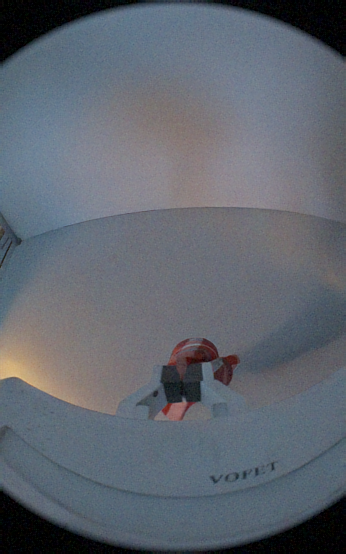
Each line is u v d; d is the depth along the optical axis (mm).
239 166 388
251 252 415
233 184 440
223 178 429
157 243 468
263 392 254
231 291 372
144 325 361
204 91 204
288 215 467
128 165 408
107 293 412
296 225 443
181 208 529
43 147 288
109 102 222
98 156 373
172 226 493
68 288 438
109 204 524
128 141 343
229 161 380
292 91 111
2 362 319
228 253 422
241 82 151
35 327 387
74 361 331
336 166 256
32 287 468
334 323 281
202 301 371
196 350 126
